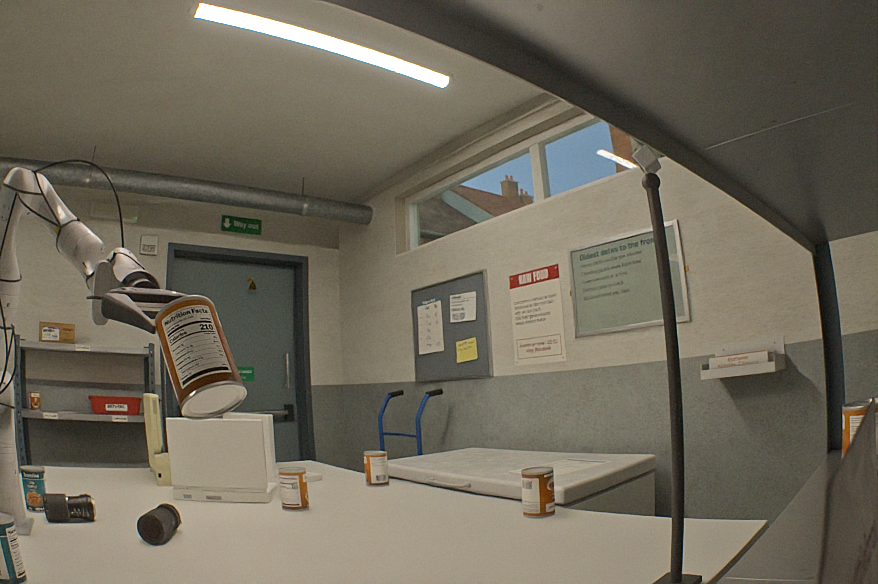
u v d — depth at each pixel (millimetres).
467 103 2499
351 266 3682
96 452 2439
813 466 1370
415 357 3016
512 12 252
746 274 1640
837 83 293
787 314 1511
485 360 2586
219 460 1295
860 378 1283
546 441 2270
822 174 480
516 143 2651
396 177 3325
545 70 302
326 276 3742
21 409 2036
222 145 2651
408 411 3060
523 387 2400
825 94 312
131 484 1363
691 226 1817
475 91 2387
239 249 3323
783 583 324
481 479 1662
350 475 1805
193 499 1253
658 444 1851
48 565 566
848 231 732
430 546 946
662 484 1814
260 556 844
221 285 3340
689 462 1741
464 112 2591
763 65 288
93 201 2658
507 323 2507
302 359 3542
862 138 378
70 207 2543
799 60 274
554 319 2289
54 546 662
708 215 1764
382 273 3363
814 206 597
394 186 3334
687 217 1831
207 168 2915
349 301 3670
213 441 1301
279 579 733
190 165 2832
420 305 3013
